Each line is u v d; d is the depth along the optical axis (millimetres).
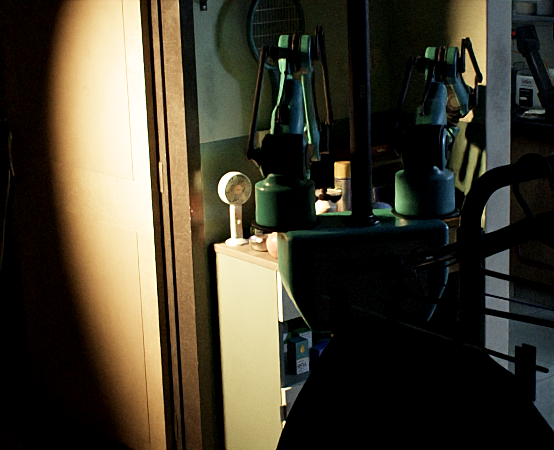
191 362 3902
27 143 4354
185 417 3987
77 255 4239
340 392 1638
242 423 3870
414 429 1499
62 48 4070
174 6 3632
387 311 1524
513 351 5283
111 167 3982
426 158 3149
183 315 3889
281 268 3171
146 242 3915
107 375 4236
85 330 4291
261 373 3745
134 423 4162
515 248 1860
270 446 3776
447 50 3413
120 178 3959
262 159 3102
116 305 4111
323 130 4047
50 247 4367
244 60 3805
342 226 3117
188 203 3757
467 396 1429
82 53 3986
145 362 4047
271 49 3314
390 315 1517
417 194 3156
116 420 4246
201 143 3757
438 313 4167
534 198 5750
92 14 3903
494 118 3915
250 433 3846
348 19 3019
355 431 1572
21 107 4340
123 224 3994
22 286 4881
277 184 3095
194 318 3844
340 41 4029
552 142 5612
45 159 4287
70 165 4171
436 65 3412
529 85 5881
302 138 3109
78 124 4082
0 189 4879
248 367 3792
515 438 1368
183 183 3759
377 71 4105
